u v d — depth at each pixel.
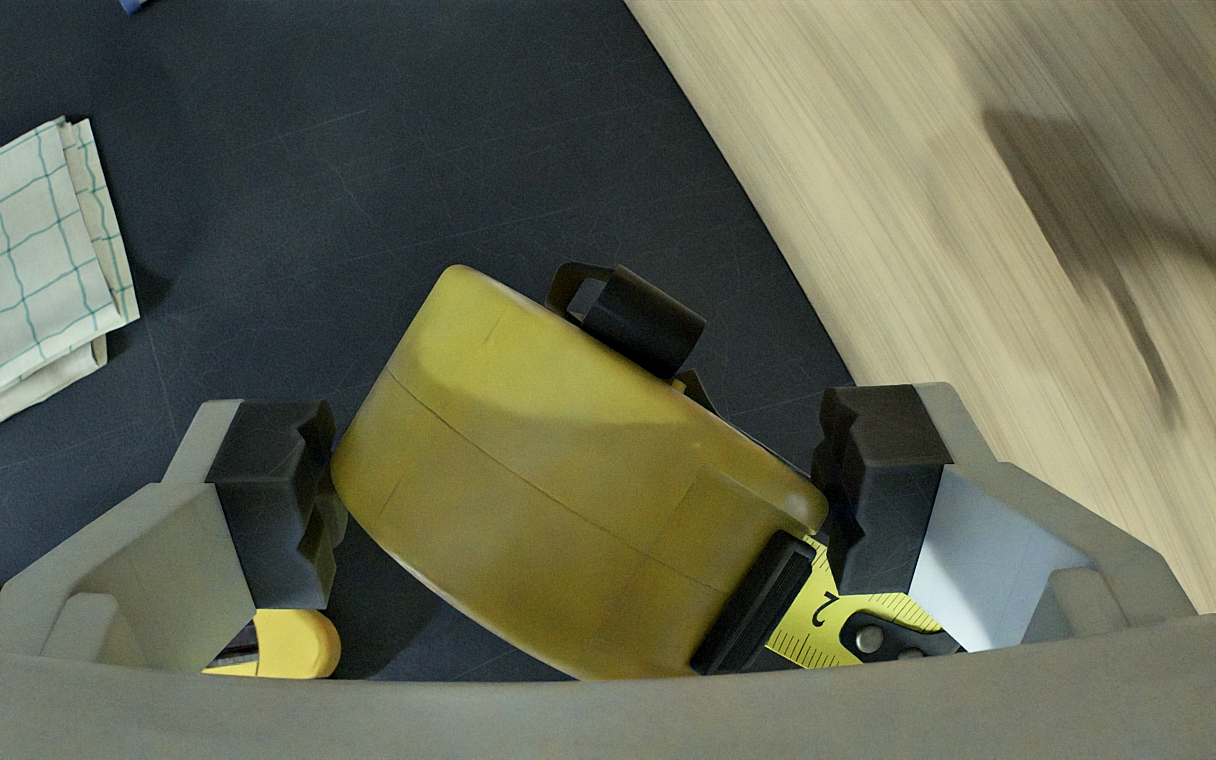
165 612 0.081
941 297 0.210
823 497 0.092
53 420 0.265
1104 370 0.160
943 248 0.199
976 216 0.181
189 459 0.087
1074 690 0.052
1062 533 0.076
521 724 0.052
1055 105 0.141
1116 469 0.168
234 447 0.089
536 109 0.298
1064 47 0.132
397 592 0.258
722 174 0.295
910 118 0.187
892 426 0.092
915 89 0.180
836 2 0.191
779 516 0.086
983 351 0.202
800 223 0.267
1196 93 0.109
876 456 0.088
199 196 0.286
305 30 0.304
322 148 0.292
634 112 0.300
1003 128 0.159
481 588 0.078
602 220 0.289
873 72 0.192
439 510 0.080
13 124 0.291
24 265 0.267
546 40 0.306
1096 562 0.072
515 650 0.256
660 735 0.051
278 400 0.097
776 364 0.280
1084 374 0.167
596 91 0.301
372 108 0.296
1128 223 0.137
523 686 0.055
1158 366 0.144
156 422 0.267
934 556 0.091
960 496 0.085
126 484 0.261
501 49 0.304
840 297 0.264
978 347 0.203
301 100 0.296
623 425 0.078
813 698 0.053
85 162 0.285
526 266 0.284
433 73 0.301
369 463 0.086
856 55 0.195
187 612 0.084
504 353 0.081
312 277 0.280
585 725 0.052
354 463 0.088
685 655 0.086
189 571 0.083
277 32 0.303
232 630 0.091
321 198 0.287
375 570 0.259
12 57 0.299
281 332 0.276
